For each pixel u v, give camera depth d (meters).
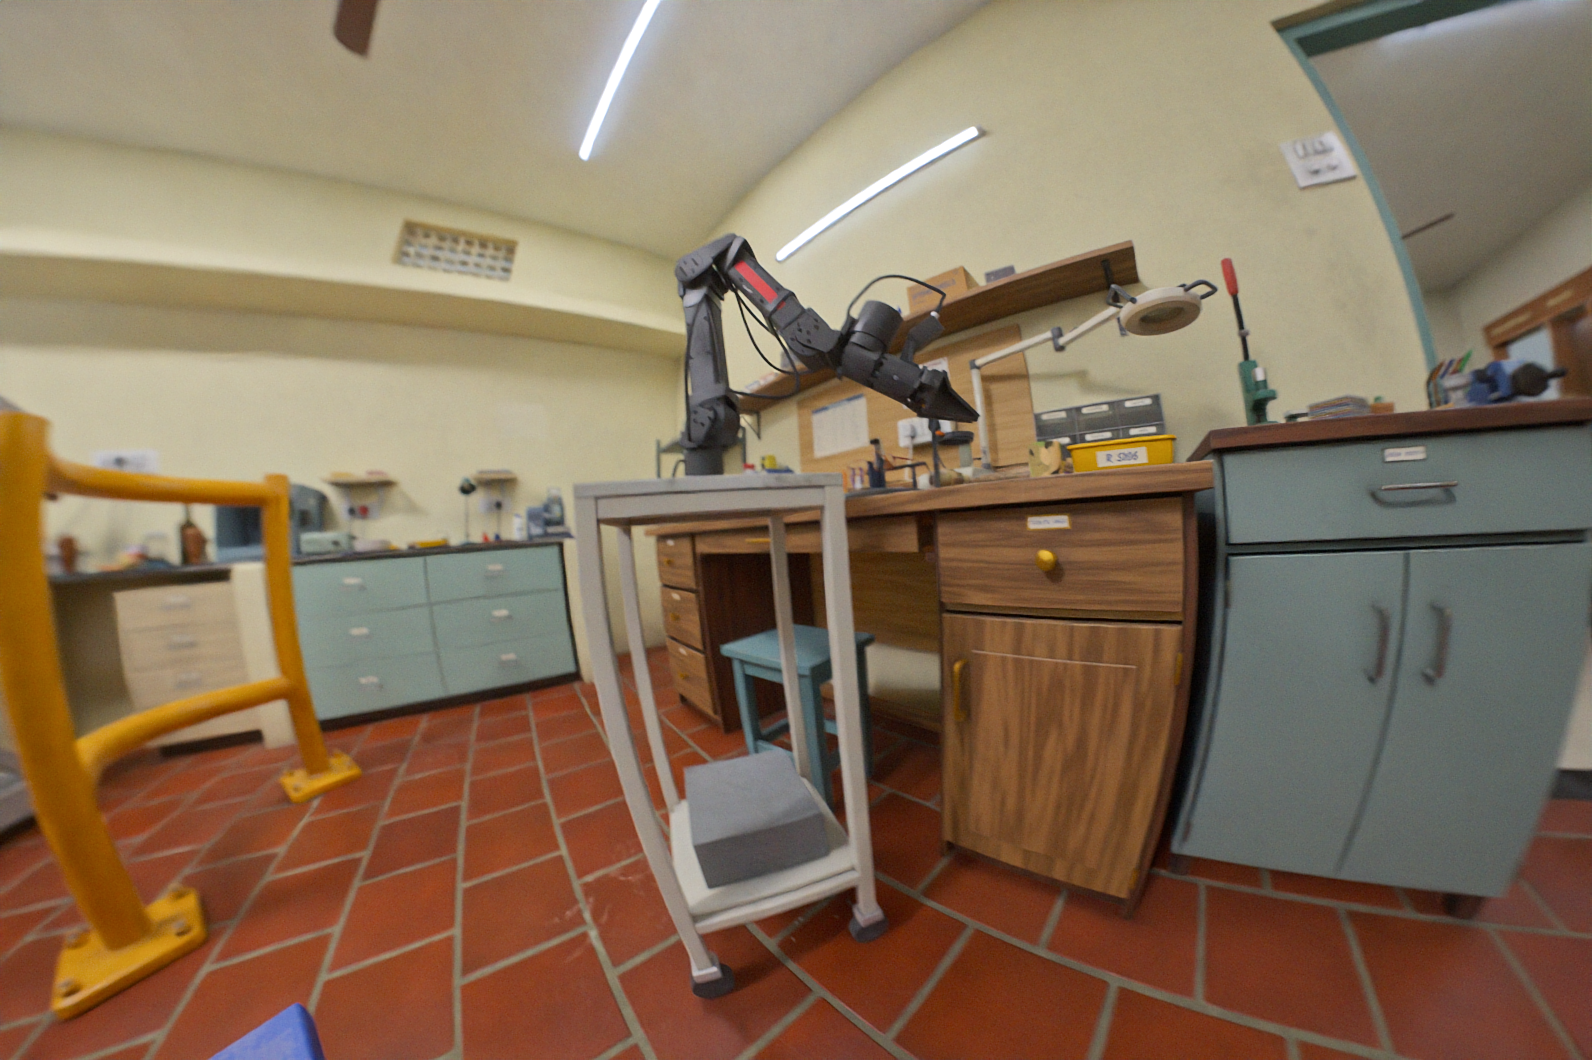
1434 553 0.228
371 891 0.328
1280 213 0.495
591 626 0.346
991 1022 0.309
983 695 0.601
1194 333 0.714
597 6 0.659
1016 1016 0.310
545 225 1.760
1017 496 0.520
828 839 0.545
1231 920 0.336
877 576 1.433
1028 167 0.913
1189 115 0.560
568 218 1.792
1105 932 0.410
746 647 0.980
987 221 1.045
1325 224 0.430
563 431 2.031
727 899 0.406
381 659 0.988
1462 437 0.191
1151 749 0.420
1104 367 0.889
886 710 1.221
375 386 1.153
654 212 1.987
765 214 1.859
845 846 0.527
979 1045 0.278
